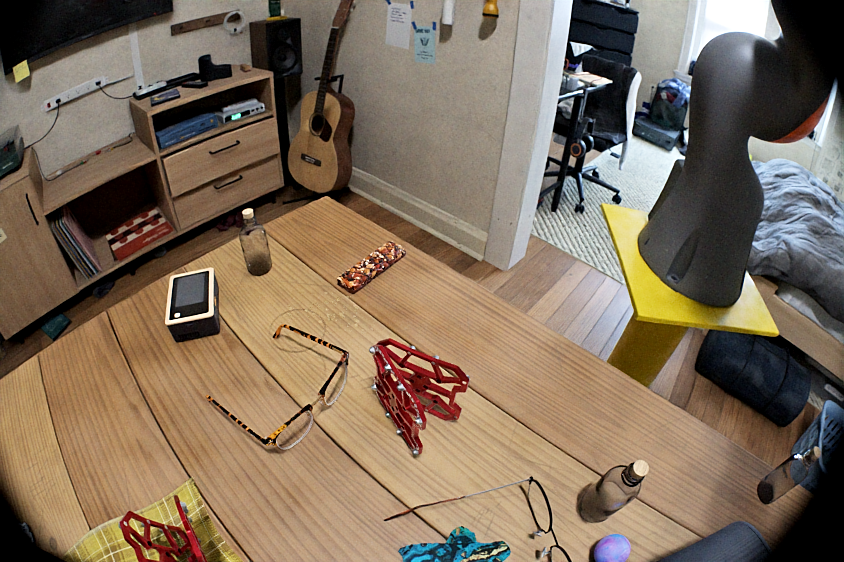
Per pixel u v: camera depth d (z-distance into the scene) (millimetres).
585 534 313
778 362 1077
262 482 352
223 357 469
